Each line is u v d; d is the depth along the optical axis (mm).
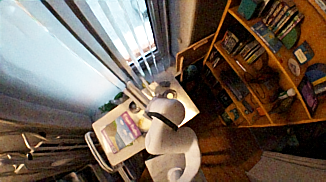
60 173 734
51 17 318
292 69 433
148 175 1569
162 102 305
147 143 289
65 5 327
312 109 361
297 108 555
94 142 1341
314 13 257
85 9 386
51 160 607
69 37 454
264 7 444
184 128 331
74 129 960
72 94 769
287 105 549
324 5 123
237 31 685
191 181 232
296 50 429
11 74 281
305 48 368
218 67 1165
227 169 1521
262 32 484
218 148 1620
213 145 1637
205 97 1747
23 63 319
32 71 377
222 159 1570
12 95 342
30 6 197
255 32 495
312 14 272
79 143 1077
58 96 682
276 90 717
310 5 253
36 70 404
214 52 1001
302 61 418
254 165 1489
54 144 738
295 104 611
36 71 404
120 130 856
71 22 382
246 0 431
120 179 1559
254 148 1565
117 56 755
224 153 1592
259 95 751
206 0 584
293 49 468
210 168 1549
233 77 1082
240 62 830
